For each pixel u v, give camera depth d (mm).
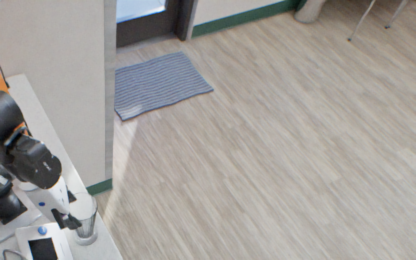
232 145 2137
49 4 950
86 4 997
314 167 2081
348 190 2013
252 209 1932
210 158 2085
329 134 2205
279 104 2312
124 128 2171
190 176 2020
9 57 1029
